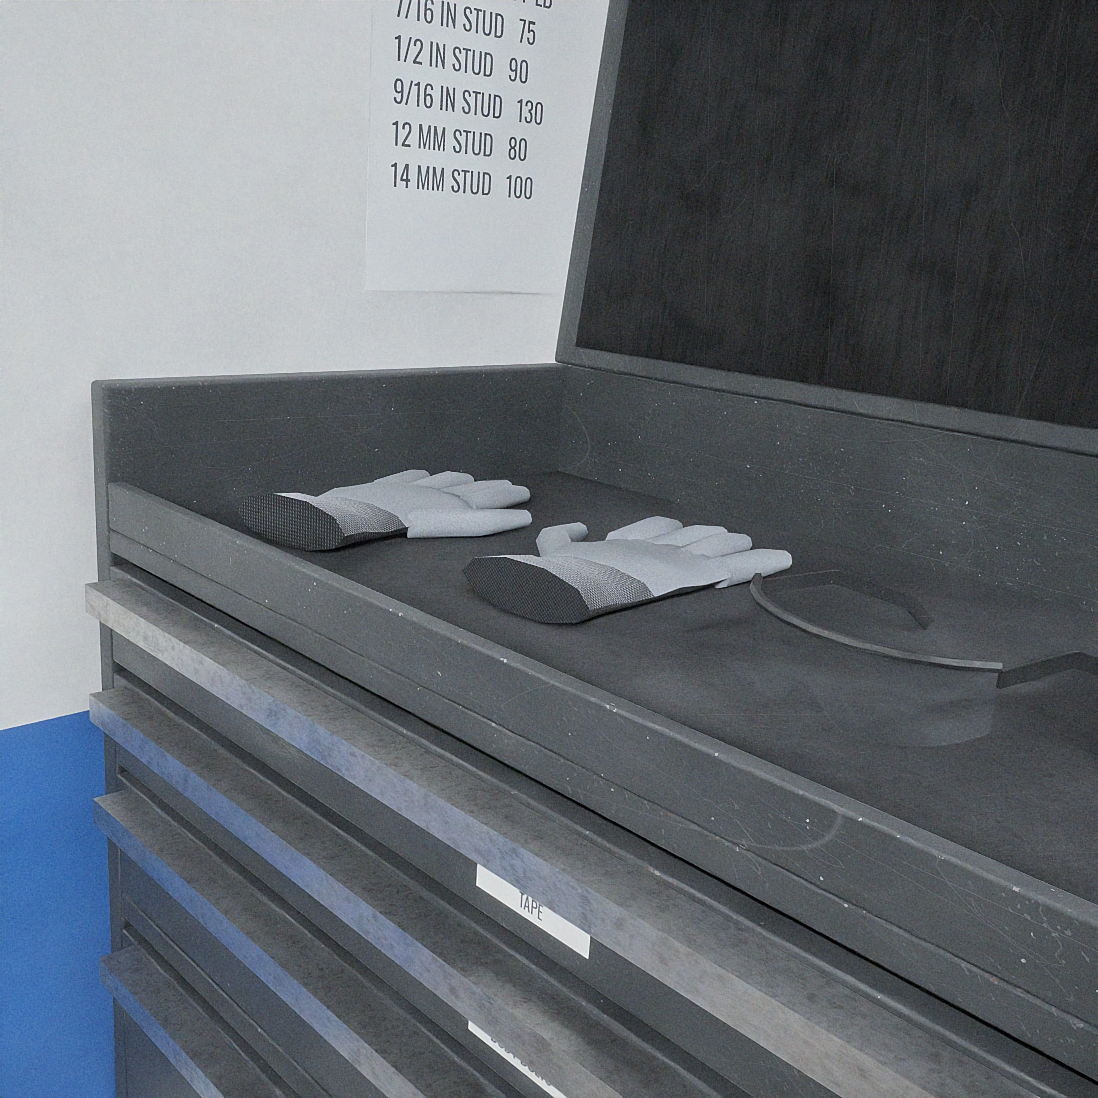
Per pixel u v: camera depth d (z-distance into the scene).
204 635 0.715
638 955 0.450
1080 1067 0.356
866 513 0.882
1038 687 0.624
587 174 1.079
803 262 0.913
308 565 0.651
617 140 1.048
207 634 0.717
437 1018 0.603
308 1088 0.719
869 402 0.878
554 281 1.132
